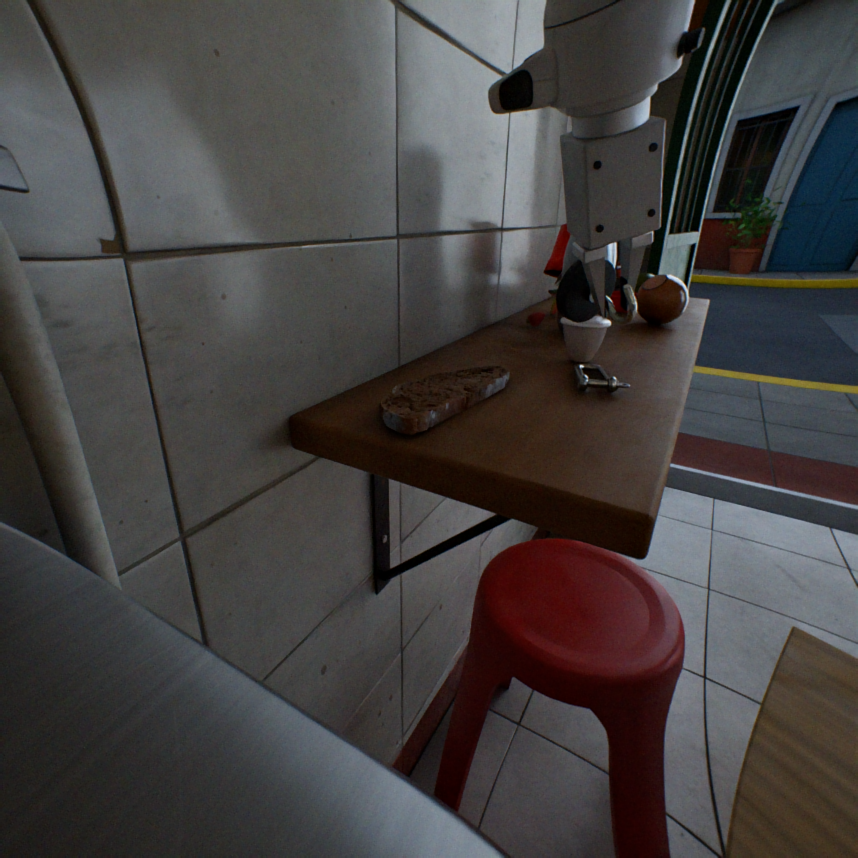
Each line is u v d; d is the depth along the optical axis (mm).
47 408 255
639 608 706
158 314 321
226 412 385
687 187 1366
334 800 99
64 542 285
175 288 328
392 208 520
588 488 328
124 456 320
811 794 361
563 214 1052
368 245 496
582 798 890
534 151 836
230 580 424
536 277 980
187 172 319
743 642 1212
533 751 958
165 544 362
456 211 642
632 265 440
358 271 491
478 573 1038
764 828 340
